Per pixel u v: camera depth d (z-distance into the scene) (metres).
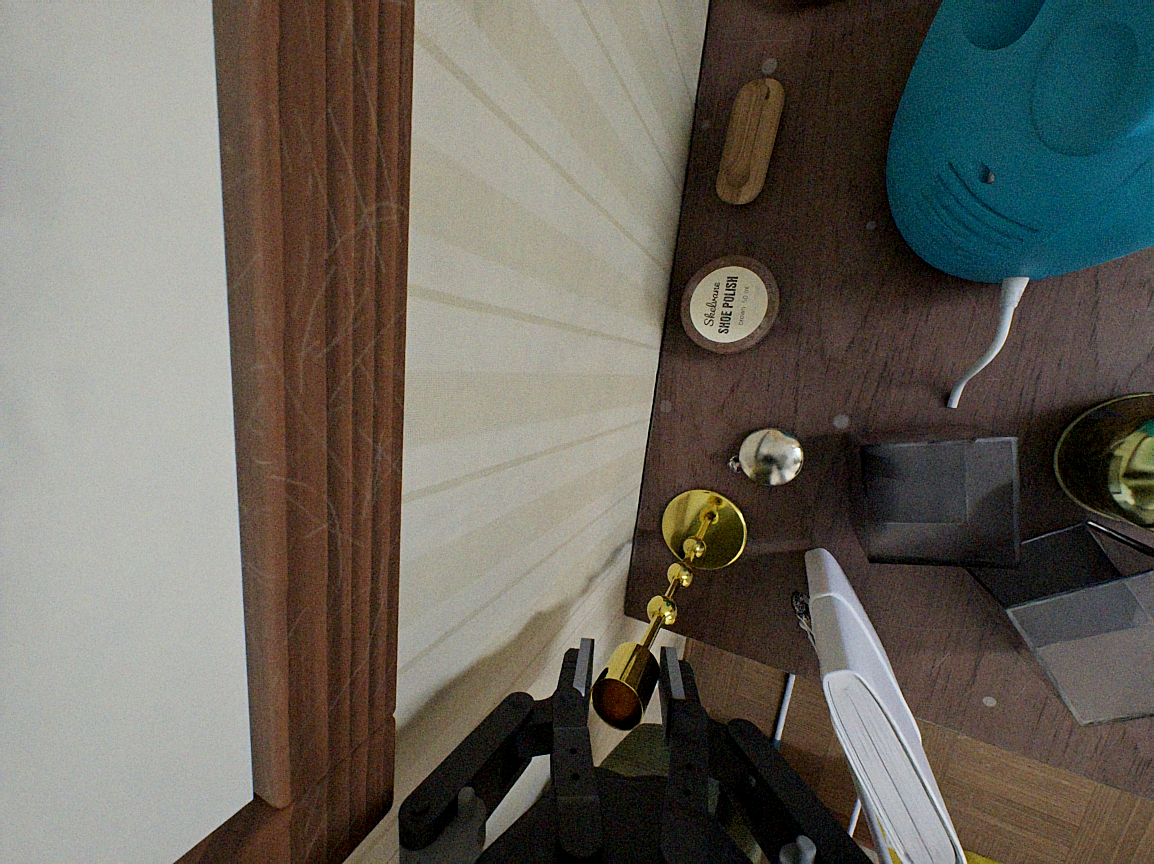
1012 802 0.999
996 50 0.170
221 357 0.079
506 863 0.112
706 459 0.395
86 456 0.065
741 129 0.305
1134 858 0.922
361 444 0.098
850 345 0.337
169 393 0.073
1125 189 0.165
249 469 0.082
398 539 0.113
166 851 0.085
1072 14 0.141
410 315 0.131
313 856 0.106
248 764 0.097
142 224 0.066
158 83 0.065
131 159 0.064
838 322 0.338
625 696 0.207
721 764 0.157
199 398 0.077
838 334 0.339
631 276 0.299
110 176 0.062
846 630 0.247
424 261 0.132
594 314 0.254
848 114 0.318
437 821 0.123
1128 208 0.171
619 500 0.370
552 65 0.174
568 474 0.261
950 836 0.205
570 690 0.172
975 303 0.303
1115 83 0.136
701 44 0.350
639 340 0.341
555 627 0.287
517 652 0.241
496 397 0.179
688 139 0.364
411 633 0.158
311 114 0.076
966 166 0.198
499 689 0.229
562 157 0.192
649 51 0.258
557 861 0.113
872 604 0.355
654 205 0.316
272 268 0.075
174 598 0.079
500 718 0.158
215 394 0.079
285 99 0.072
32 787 0.066
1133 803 0.911
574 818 0.116
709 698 1.273
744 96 0.302
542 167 0.180
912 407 0.326
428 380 0.143
